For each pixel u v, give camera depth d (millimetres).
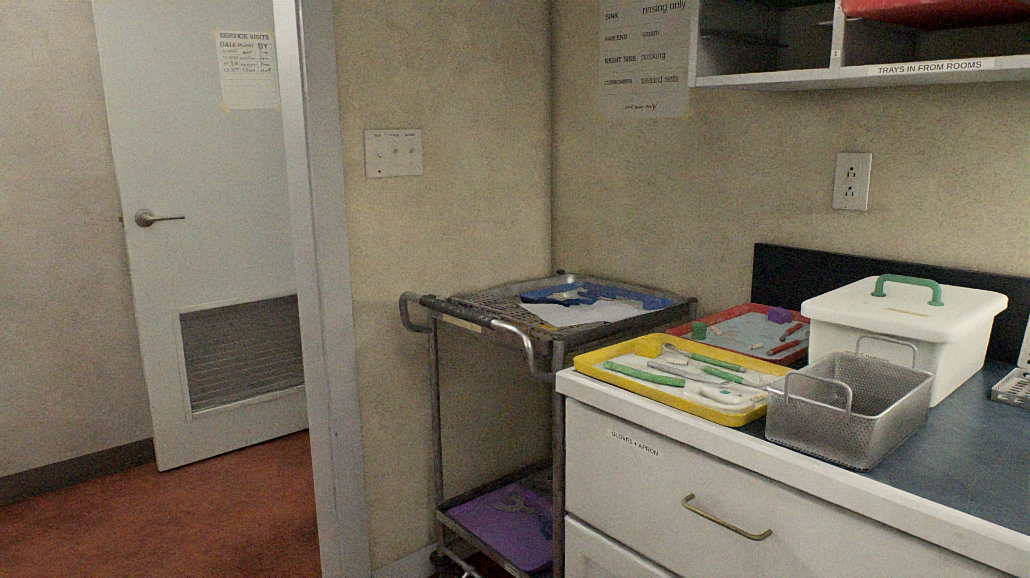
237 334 2870
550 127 2047
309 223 1622
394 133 1708
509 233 2012
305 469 2658
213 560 2099
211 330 2689
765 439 942
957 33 1217
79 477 2569
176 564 2081
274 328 2837
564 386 1207
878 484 820
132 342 2614
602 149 1909
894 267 1350
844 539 866
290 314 2885
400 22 1675
